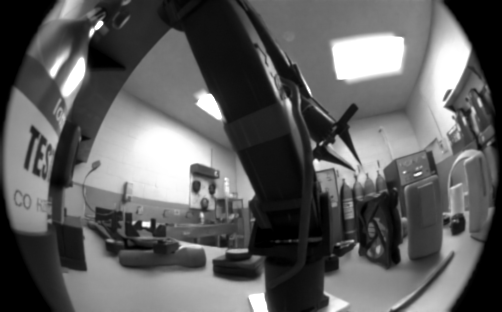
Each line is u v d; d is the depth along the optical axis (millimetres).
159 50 1360
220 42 99
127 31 261
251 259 266
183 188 2603
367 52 1376
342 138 256
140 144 2001
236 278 232
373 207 216
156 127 2312
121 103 1735
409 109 2128
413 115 2027
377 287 101
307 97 322
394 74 1583
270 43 212
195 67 1729
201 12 90
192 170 2784
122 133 1740
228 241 2827
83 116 528
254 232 157
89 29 50
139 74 1603
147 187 1986
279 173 128
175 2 87
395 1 496
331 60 1645
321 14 1051
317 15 1073
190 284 192
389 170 2104
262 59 105
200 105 2454
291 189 130
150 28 286
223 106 122
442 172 1252
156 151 2251
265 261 134
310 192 105
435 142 1408
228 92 115
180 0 86
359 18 957
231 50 100
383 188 2192
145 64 1485
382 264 146
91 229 418
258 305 124
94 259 163
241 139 127
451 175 403
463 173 278
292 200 129
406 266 106
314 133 287
